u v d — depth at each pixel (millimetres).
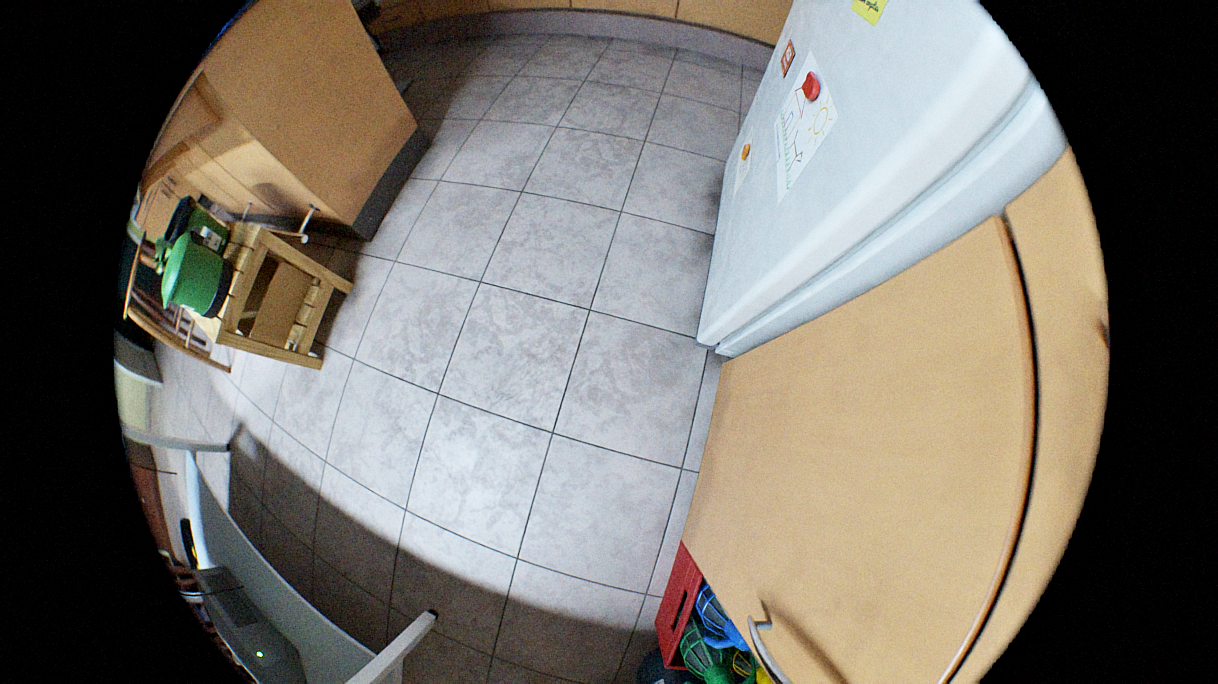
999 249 100
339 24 364
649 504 665
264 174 488
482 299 789
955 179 134
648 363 748
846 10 174
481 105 1000
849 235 235
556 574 621
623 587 614
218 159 381
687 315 779
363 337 761
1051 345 57
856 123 193
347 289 783
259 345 507
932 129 111
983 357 111
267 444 667
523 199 871
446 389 728
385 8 883
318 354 747
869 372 221
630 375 740
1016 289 87
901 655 79
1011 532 55
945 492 114
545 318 776
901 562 124
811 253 281
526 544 638
